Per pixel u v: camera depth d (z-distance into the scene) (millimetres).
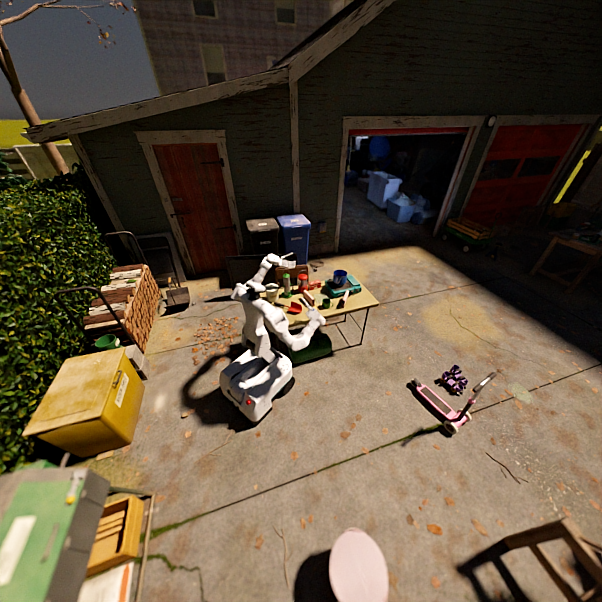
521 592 1465
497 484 1890
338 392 2511
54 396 1843
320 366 2767
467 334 3160
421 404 2406
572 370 2719
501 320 3371
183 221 3737
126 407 2126
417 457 2038
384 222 6354
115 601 1389
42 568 1000
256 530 1684
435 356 2878
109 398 1901
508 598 1447
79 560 1152
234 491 1857
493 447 2098
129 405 2181
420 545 1625
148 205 3471
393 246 5224
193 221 3780
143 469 1973
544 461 2013
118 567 1521
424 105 3798
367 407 2383
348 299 2593
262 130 3357
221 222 3917
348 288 2626
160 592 1468
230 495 1838
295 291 2710
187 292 3757
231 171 3534
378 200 7052
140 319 2842
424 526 1699
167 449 2089
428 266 4548
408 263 4639
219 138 3237
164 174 3310
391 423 2260
